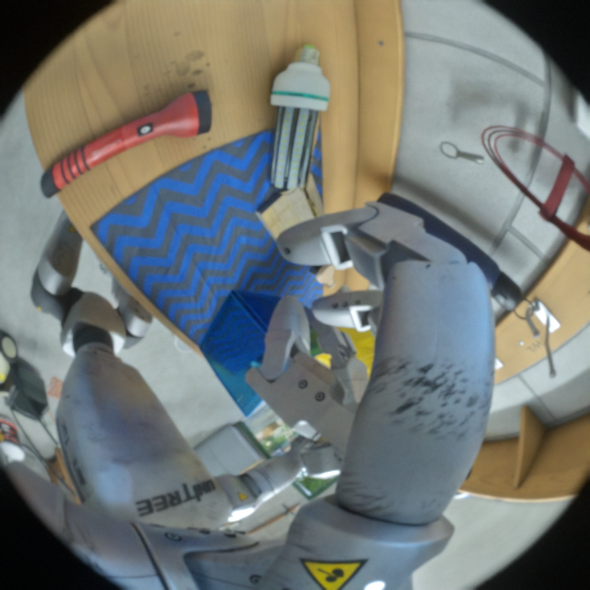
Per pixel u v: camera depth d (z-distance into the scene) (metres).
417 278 0.058
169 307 0.267
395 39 0.123
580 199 0.073
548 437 0.176
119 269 0.187
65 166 0.077
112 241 0.164
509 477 0.210
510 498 0.143
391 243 0.078
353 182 0.374
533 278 0.196
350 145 0.306
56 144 0.065
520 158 0.132
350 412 0.068
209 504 0.169
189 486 0.168
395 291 0.060
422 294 0.054
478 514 0.484
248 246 0.305
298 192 0.283
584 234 0.074
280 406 0.079
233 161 0.209
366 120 0.266
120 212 0.156
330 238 0.107
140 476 0.127
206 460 2.946
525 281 0.212
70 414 0.123
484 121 0.142
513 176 0.131
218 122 0.168
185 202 0.202
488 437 0.431
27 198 0.310
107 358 0.240
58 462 0.690
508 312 0.259
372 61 0.176
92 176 0.114
